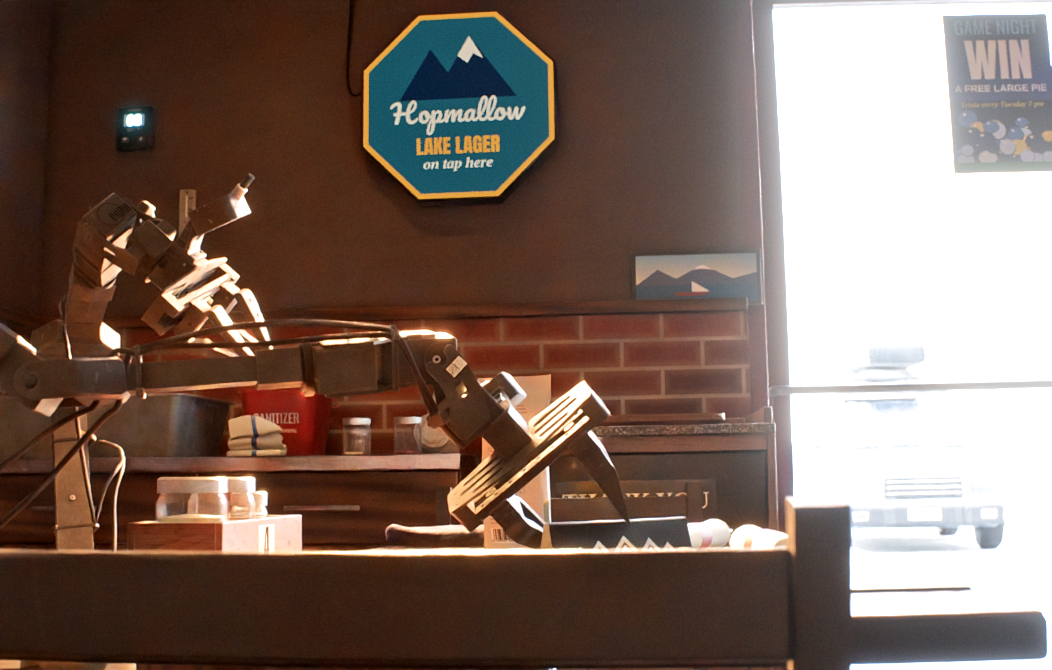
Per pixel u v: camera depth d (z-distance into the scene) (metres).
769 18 3.272
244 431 2.772
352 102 3.310
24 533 2.718
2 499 2.732
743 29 3.245
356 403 3.206
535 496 1.156
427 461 2.630
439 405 0.970
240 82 3.349
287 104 3.328
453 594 0.472
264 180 3.311
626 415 2.710
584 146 3.233
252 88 3.343
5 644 0.487
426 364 0.929
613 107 3.237
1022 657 0.736
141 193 3.343
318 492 2.661
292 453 2.968
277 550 1.211
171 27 3.388
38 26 3.337
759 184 3.197
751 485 2.546
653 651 0.462
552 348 3.170
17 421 2.826
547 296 3.200
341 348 0.891
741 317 3.131
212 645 0.479
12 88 3.191
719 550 0.465
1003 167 3.184
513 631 0.468
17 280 3.213
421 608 0.472
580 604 0.466
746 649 0.459
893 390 3.072
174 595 0.482
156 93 3.371
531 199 3.232
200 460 2.679
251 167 3.319
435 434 2.836
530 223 3.225
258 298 3.277
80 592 0.486
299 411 2.966
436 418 0.927
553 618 0.467
